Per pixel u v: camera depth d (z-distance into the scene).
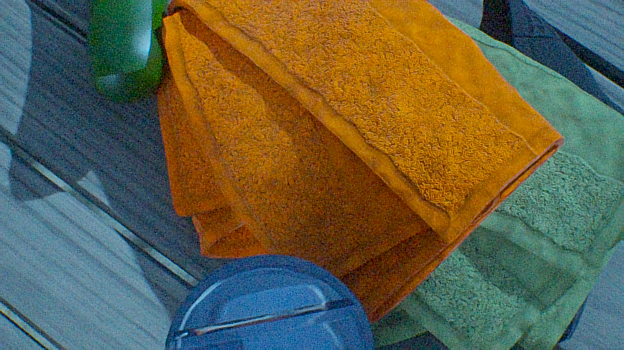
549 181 0.470
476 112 0.469
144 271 0.535
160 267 0.536
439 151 0.460
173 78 0.531
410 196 0.460
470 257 0.478
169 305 0.529
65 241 0.541
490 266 0.478
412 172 0.460
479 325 0.487
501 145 0.460
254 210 0.500
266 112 0.498
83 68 0.571
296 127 0.490
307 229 0.491
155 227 0.542
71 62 0.572
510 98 0.473
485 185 0.452
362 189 0.472
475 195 0.453
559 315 0.496
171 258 0.540
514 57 0.496
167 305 0.529
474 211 0.453
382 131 0.468
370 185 0.470
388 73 0.481
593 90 0.513
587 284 0.497
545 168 0.472
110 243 0.540
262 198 0.496
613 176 0.469
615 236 0.469
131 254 0.538
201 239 0.529
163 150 0.555
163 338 0.524
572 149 0.474
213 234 0.527
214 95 0.512
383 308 0.490
